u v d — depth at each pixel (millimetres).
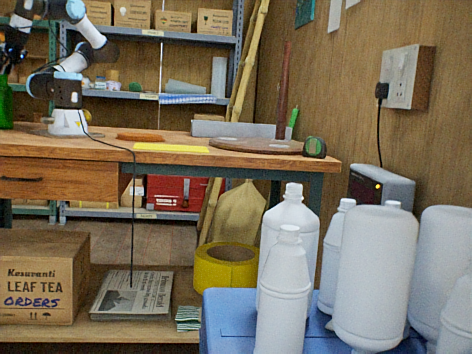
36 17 3116
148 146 1473
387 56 1187
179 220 3608
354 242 592
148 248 2928
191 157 1399
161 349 1802
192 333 1588
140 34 3145
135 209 3454
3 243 1631
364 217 585
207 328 737
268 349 604
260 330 611
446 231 615
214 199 2931
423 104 1084
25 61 3342
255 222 2616
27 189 1381
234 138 1739
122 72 3617
